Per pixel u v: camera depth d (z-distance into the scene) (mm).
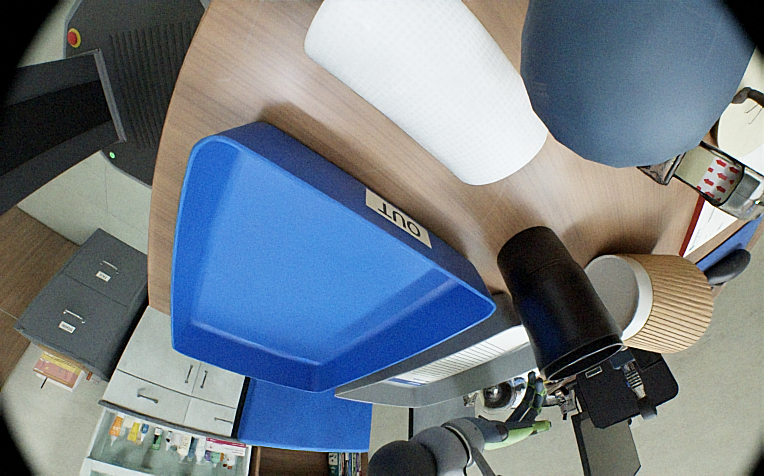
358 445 606
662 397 339
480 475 996
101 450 617
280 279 165
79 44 223
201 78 72
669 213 143
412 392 375
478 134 63
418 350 179
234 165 101
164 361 955
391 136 104
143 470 696
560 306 109
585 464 399
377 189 123
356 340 237
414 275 171
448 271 114
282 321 206
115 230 910
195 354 191
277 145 80
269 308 191
